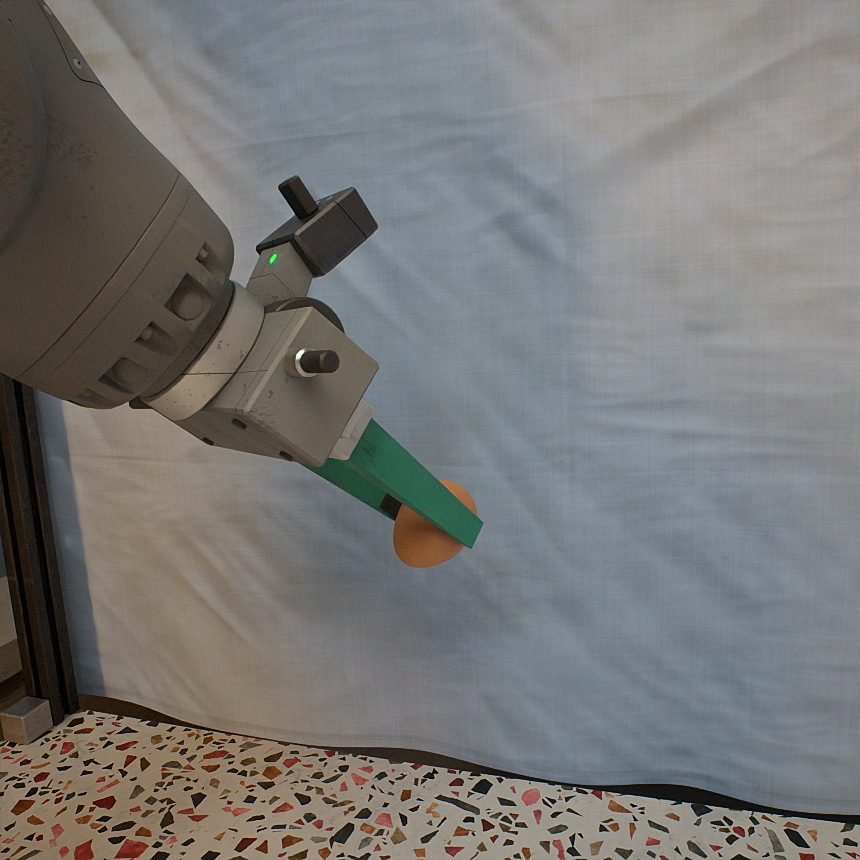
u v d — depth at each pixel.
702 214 0.425
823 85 0.394
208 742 0.574
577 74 0.425
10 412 0.562
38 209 0.209
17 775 0.538
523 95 0.441
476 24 0.446
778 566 0.443
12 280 0.216
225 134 0.502
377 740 0.557
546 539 0.480
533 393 0.469
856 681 0.438
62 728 0.601
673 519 0.462
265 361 0.266
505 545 0.495
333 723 0.558
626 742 0.492
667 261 0.434
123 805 0.500
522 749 0.512
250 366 0.273
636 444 0.455
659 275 0.436
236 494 0.547
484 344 0.478
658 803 0.477
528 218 0.452
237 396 0.265
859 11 0.381
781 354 0.424
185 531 0.572
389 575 0.530
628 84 0.419
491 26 0.443
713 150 0.418
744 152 0.413
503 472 0.487
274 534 0.540
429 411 0.499
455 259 0.475
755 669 0.458
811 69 0.395
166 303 0.249
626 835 0.449
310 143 0.483
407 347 0.495
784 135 0.405
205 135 0.508
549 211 0.445
